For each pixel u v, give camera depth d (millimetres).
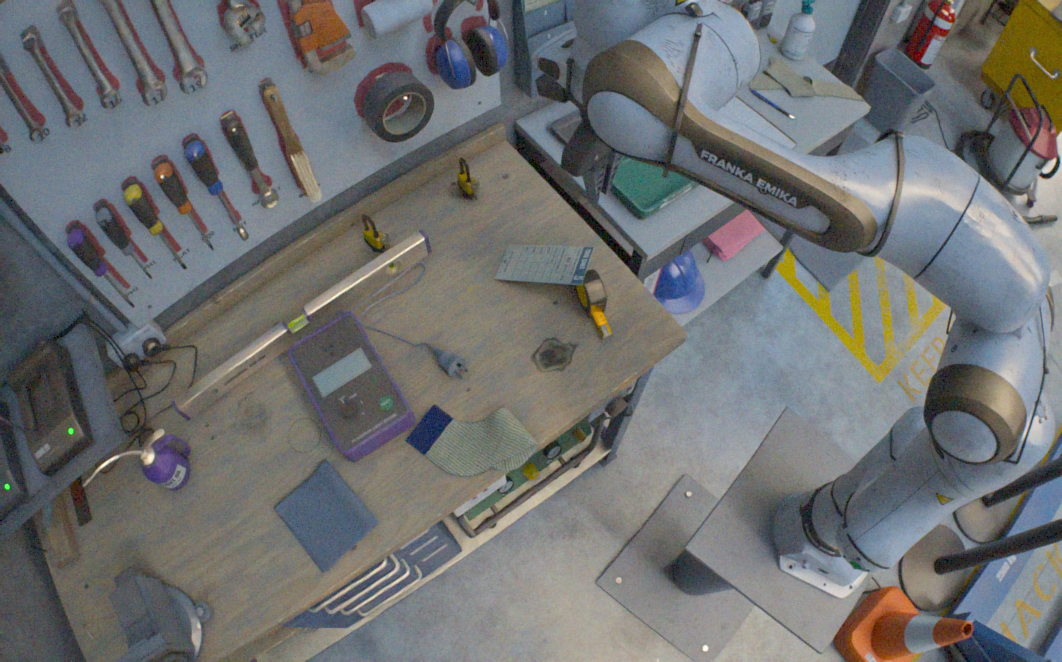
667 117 439
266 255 1187
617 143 483
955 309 439
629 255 1683
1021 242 379
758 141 428
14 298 774
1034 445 465
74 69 584
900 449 730
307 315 1124
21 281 767
